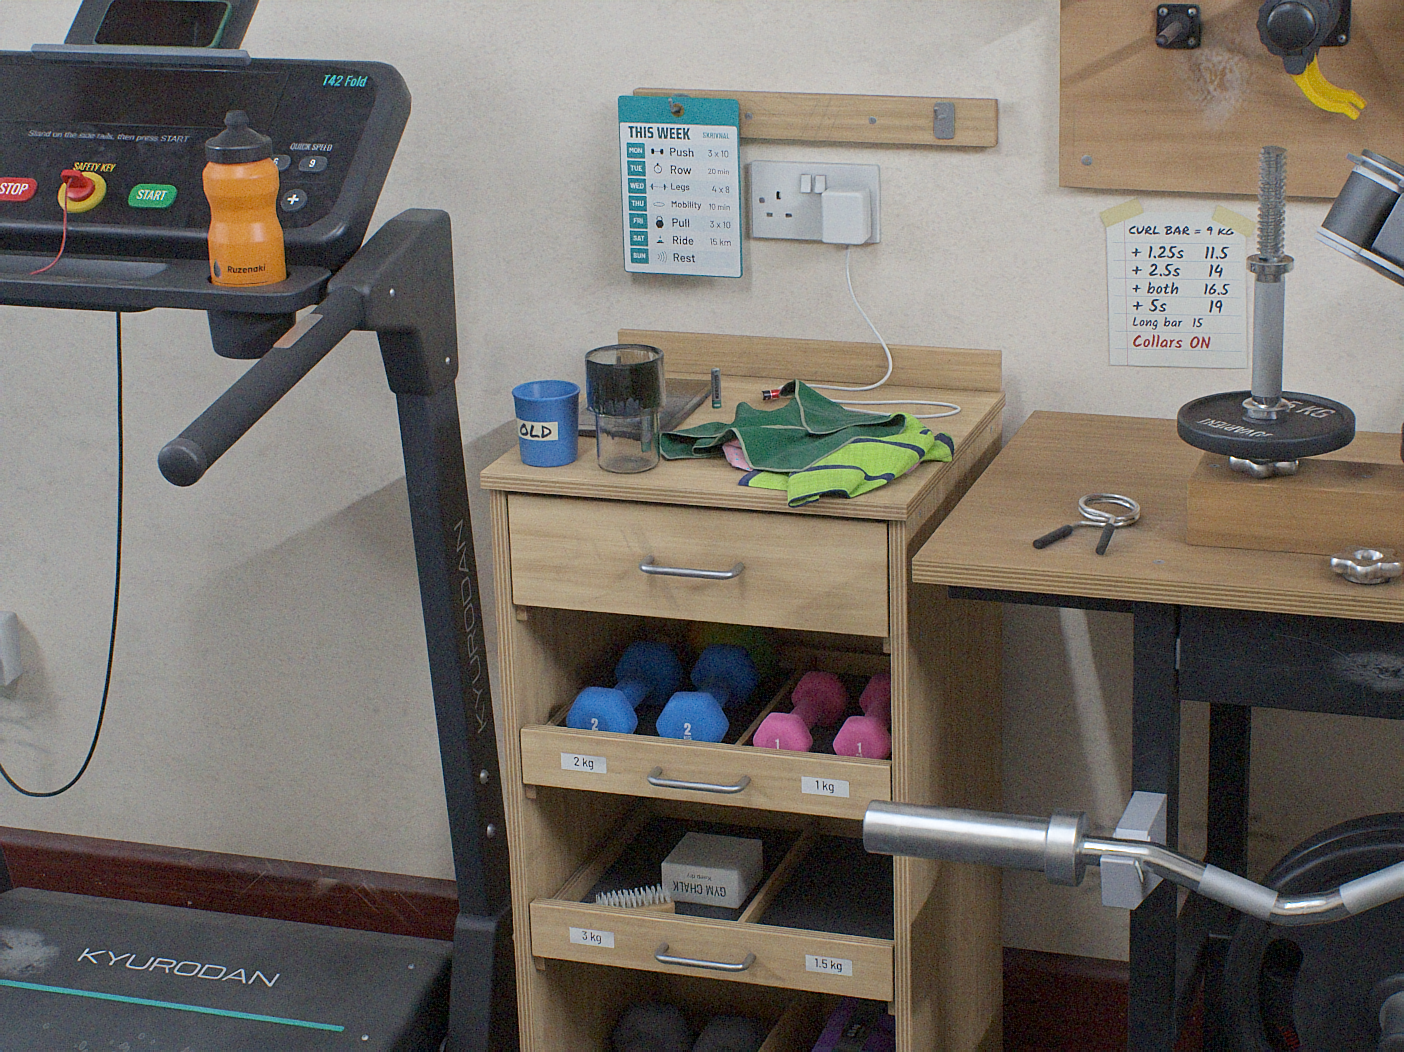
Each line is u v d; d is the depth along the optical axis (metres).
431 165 3.560
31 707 3.982
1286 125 3.209
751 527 3.081
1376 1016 3.076
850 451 3.100
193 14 3.346
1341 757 3.424
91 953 3.617
